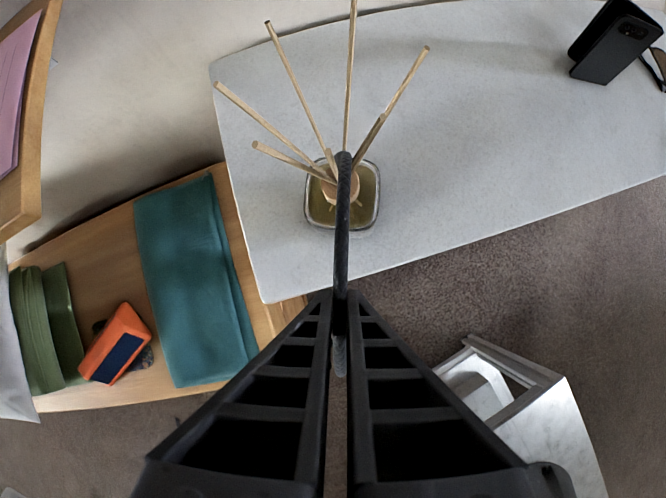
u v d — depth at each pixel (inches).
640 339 41.98
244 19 14.73
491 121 14.89
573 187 14.37
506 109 14.89
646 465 39.15
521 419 20.20
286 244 15.03
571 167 14.45
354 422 2.11
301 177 15.23
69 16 9.53
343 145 9.77
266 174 15.35
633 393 41.21
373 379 2.64
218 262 25.65
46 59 7.46
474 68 15.16
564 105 14.71
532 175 14.56
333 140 15.28
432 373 2.67
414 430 2.14
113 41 12.42
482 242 45.33
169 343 24.42
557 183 14.44
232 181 15.44
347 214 4.46
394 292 45.60
